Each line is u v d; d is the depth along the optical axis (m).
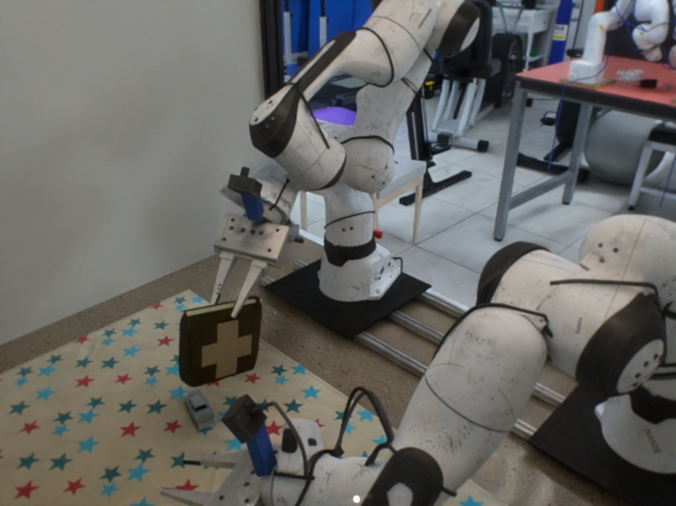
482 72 4.452
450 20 1.089
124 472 0.983
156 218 1.456
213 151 1.509
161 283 1.503
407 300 1.388
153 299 1.439
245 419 0.721
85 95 1.226
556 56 5.924
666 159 4.410
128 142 1.332
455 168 4.247
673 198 3.425
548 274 0.652
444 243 3.247
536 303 0.641
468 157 4.448
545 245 3.226
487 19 4.175
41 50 1.135
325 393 1.149
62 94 1.192
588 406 1.082
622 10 2.552
